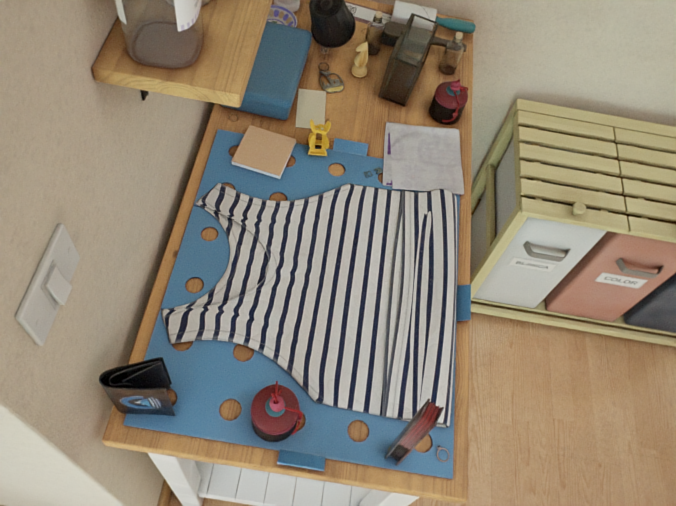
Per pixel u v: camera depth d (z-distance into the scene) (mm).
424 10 1417
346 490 1475
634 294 1770
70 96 634
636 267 1650
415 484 897
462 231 1153
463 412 965
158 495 1480
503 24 1522
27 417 663
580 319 2007
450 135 1271
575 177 1517
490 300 1914
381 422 937
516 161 1568
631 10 1446
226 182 1143
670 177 1556
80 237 724
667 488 1745
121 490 1119
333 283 1050
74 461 838
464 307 1052
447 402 940
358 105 1295
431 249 1090
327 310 1022
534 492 1693
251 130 1204
